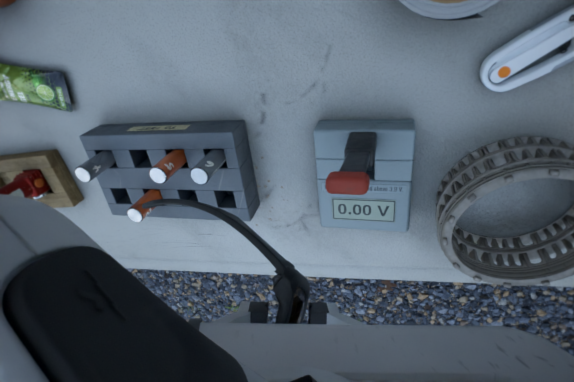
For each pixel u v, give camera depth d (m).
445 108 0.333
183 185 0.405
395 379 0.121
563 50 0.286
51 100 0.419
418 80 0.326
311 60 0.340
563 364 0.120
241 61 0.356
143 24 0.360
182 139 0.374
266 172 0.413
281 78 0.355
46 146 0.473
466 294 1.368
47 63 0.409
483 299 1.357
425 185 0.376
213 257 0.503
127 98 0.407
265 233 0.459
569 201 0.348
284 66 0.348
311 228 0.438
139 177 0.414
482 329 0.152
